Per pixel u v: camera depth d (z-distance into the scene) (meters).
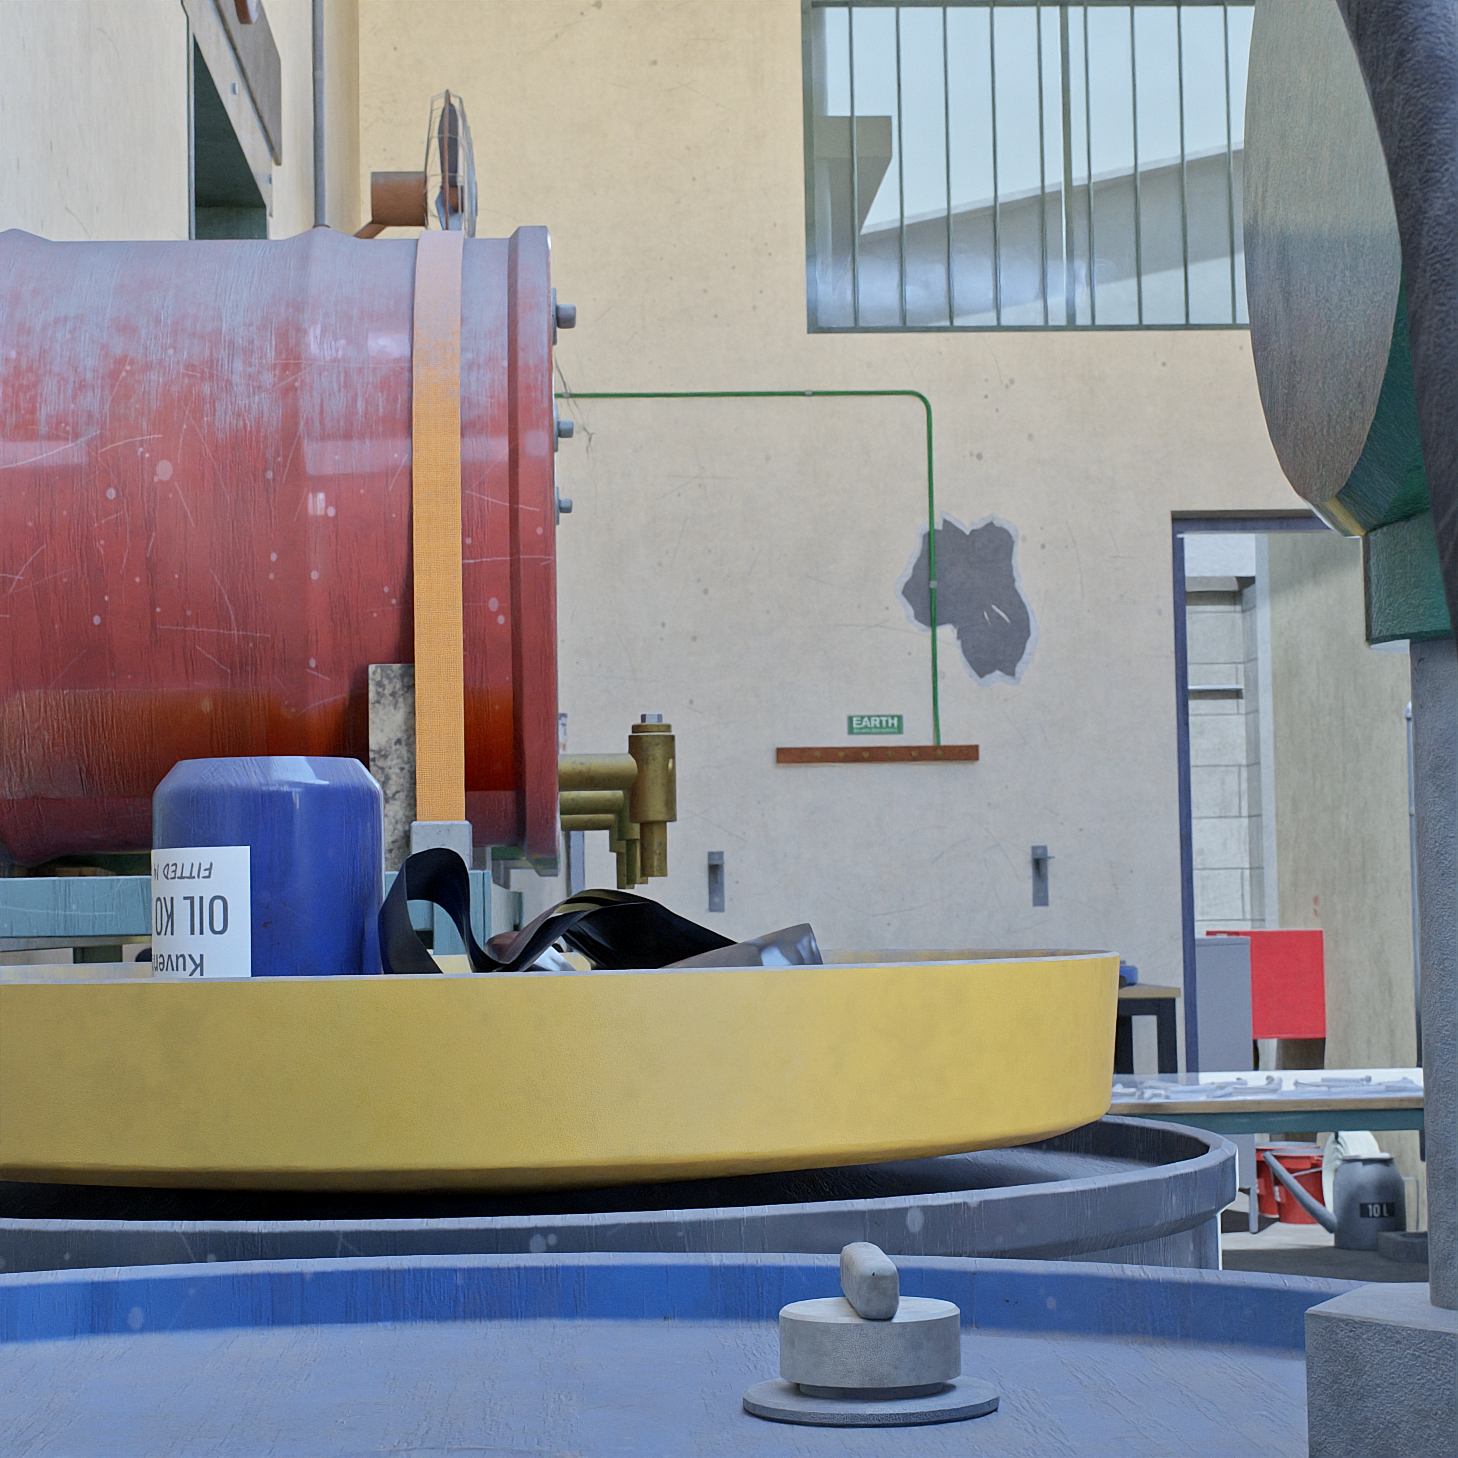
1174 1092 5.616
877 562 7.792
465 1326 0.797
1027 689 7.792
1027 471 7.826
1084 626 7.809
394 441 1.675
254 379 1.685
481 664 1.688
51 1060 0.971
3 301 1.707
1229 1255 10.024
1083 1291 0.757
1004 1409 0.653
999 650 7.793
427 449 1.671
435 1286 0.800
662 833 1.838
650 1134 0.956
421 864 1.215
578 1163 0.951
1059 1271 0.761
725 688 7.754
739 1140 0.967
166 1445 0.627
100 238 3.312
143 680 1.682
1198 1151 1.187
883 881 7.745
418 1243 0.898
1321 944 11.594
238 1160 0.950
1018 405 7.835
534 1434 0.633
